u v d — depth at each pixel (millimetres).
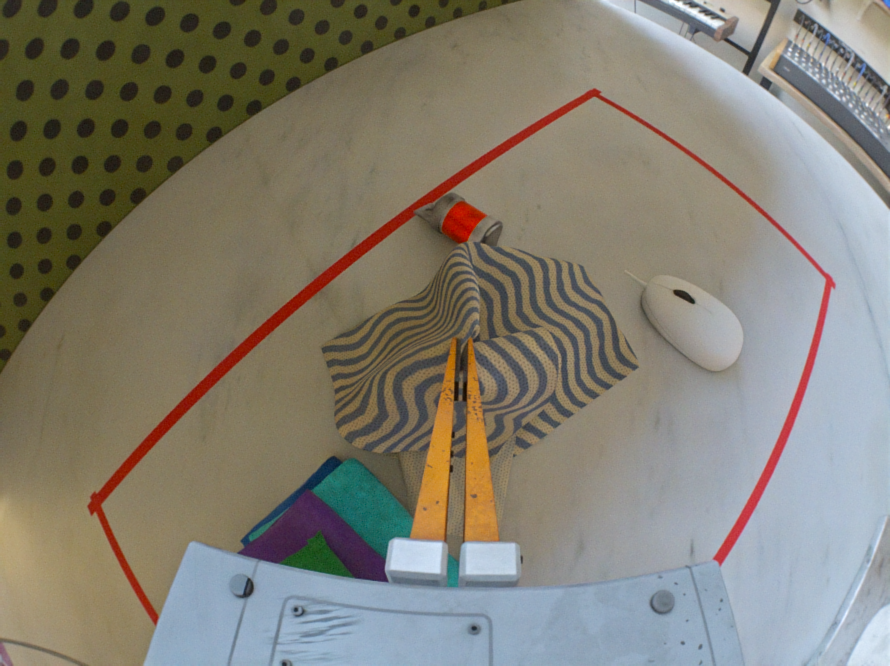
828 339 308
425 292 322
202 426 298
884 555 175
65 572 221
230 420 300
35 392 309
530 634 64
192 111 395
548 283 323
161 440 291
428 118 445
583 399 298
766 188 402
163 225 398
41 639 166
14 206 247
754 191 398
